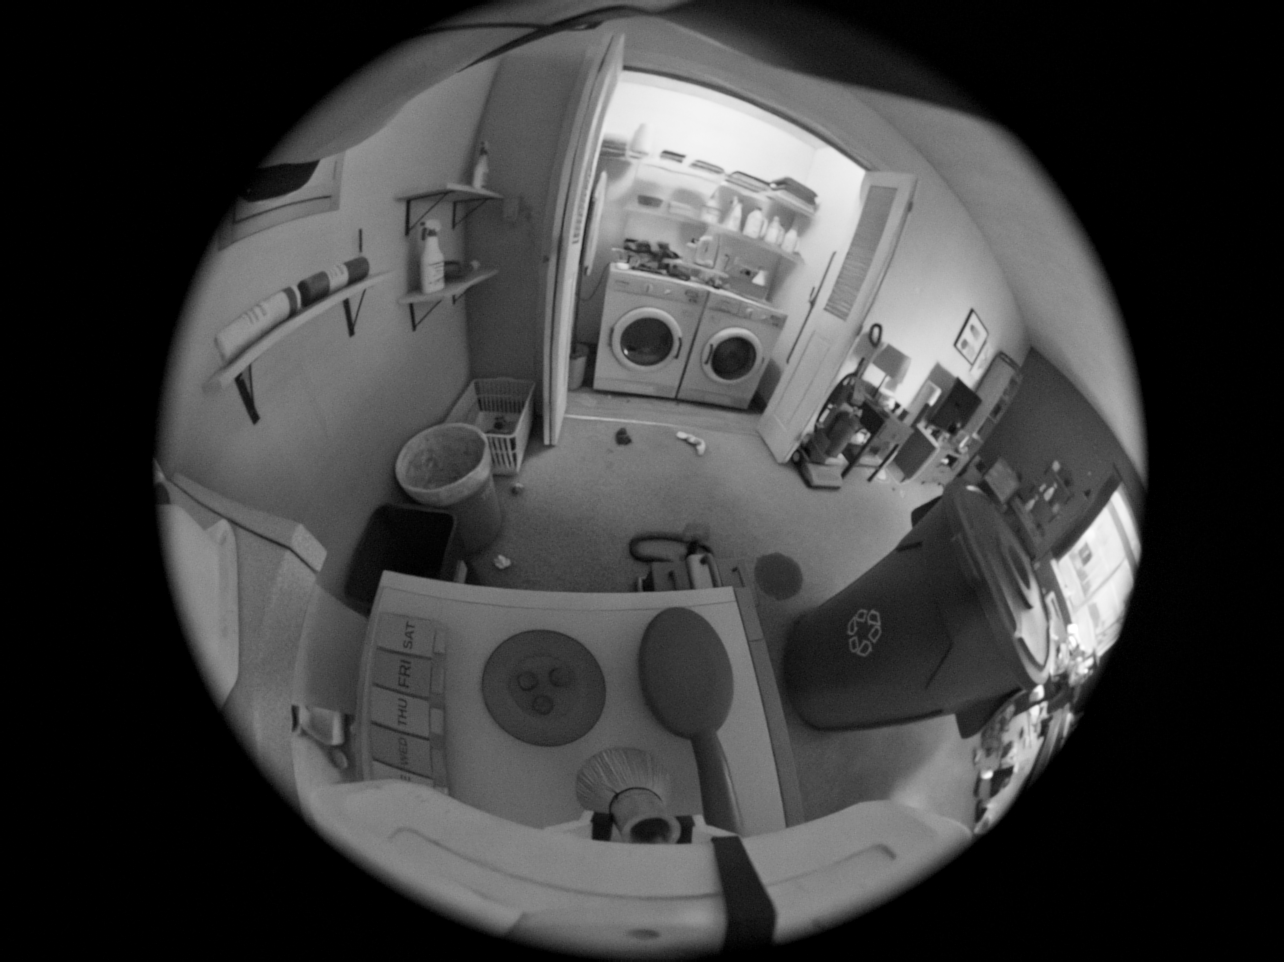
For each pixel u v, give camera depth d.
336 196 0.175
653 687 0.156
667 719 0.142
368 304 0.484
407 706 0.102
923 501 2.037
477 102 0.364
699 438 1.848
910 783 0.396
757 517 1.458
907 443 2.041
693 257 1.511
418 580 0.189
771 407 1.905
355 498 0.562
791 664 0.860
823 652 0.726
